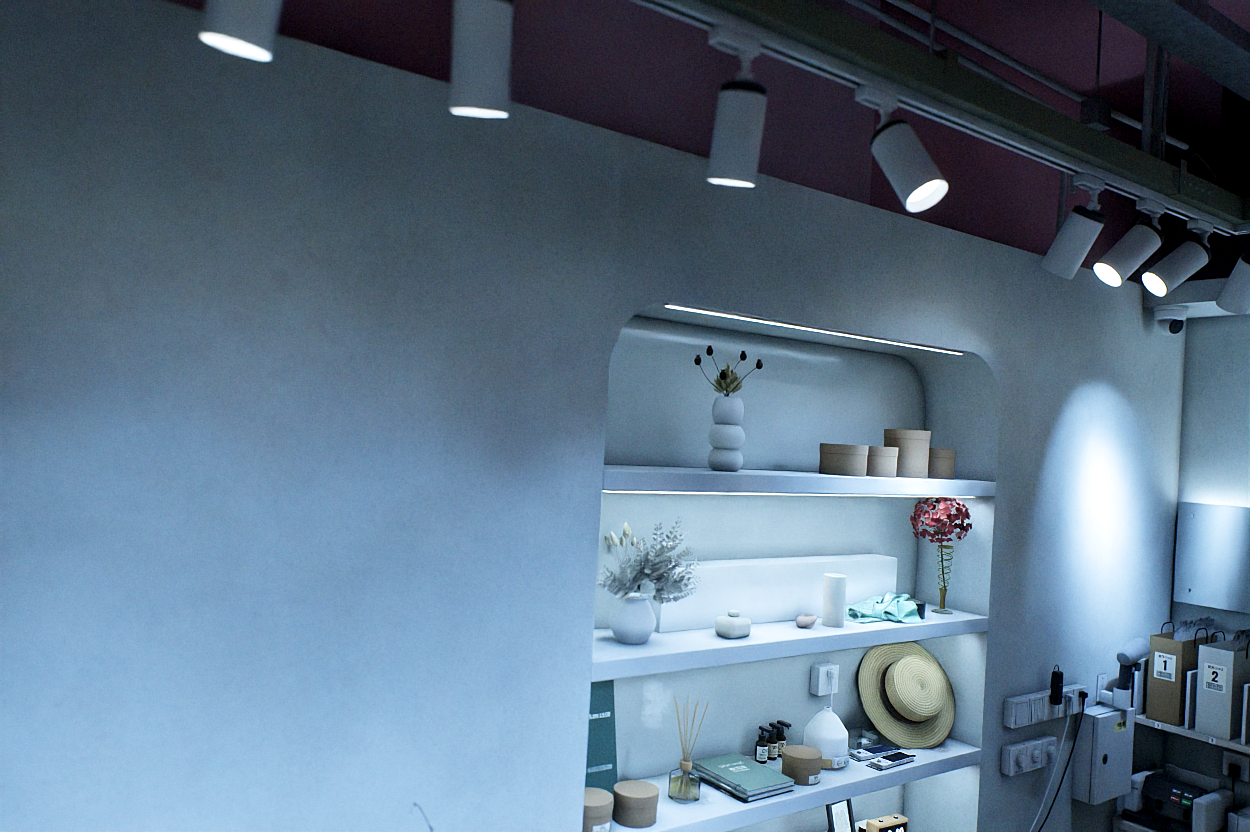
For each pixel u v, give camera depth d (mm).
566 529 1966
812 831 2825
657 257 2089
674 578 2196
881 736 2924
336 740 1690
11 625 1397
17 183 1388
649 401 2425
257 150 1586
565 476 1961
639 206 2057
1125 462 3336
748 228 2247
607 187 2006
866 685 2891
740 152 1573
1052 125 2053
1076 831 3200
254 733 1606
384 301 1723
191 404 1535
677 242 2121
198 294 1537
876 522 2963
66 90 1422
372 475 1717
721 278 2201
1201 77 3110
